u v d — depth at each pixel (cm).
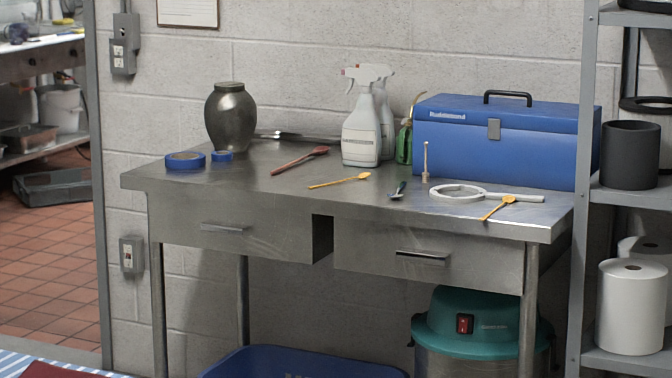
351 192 308.1
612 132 284.8
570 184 307.6
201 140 386.8
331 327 382.1
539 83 334.5
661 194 282.8
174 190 321.1
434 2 342.2
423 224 291.9
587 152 284.6
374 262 303.3
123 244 404.0
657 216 328.8
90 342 449.9
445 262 294.8
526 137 309.7
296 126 370.7
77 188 640.0
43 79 734.7
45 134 652.6
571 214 294.1
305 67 364.6
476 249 290.4
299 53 364.4
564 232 319.3
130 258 404.3
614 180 286.7
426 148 315.6
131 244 402.7
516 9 332.4
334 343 383.0
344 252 306.3
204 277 398.8
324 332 383.7
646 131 282.3
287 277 384.9
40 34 646.5
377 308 373.3
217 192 315.3
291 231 311.6
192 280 401.2
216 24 373.1
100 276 416.3
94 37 394.4
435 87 348.0
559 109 315.2
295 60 365.6
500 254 288.0
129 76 393.1
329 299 380.0
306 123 369.0
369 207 297.1
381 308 372.7
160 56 386.1
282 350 373.4
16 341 450.7
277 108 372.1
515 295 312.3
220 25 374.0
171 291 406.1
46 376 205.4
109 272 415.7
